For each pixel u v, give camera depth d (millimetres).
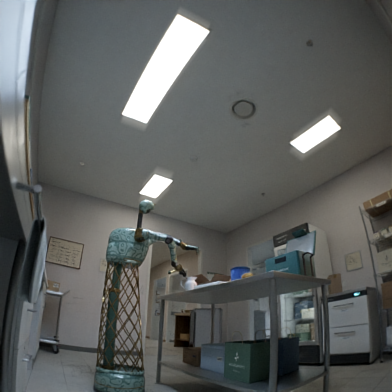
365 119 2018
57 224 3614
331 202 3105
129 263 1844
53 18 1309
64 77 1913
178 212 4541
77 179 3619
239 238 4914
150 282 8617
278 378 1160
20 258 756
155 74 1917
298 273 1359
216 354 1540
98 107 2308
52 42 1538
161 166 3267
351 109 1955
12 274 721
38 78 1739
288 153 2797
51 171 3411
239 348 1289
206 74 1911
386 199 1988
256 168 3160
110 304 1716
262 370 1185
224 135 2641
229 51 1663
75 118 2440
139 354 1556
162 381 1927
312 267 1449
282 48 1544
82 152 3009
